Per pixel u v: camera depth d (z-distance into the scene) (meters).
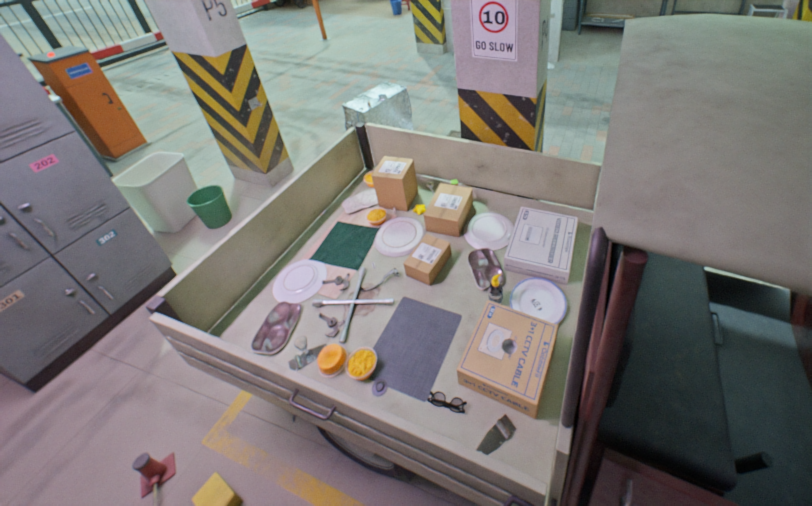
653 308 1.415
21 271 1.934
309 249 2.025
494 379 1.363
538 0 1.762
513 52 1.936
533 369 1.385
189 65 2.903
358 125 2.406
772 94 0.862
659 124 0.817
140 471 1.690
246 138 3.143
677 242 0.567
